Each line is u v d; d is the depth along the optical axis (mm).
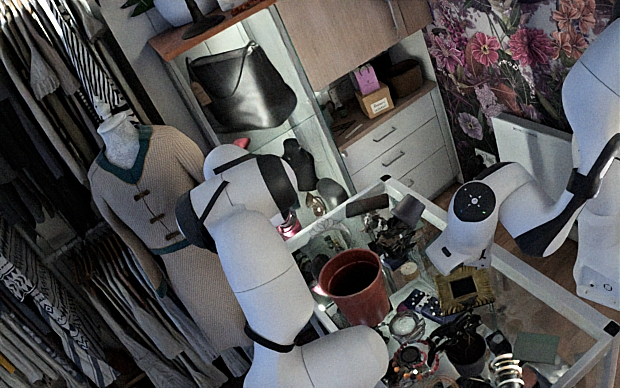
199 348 2143
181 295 1758
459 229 801
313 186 1995
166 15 1595
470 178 2853
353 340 770
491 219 768
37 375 1833
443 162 2819
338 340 776
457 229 806
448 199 2914
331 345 773
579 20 1557
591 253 1008
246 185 804
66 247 1971
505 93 2155
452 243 881
